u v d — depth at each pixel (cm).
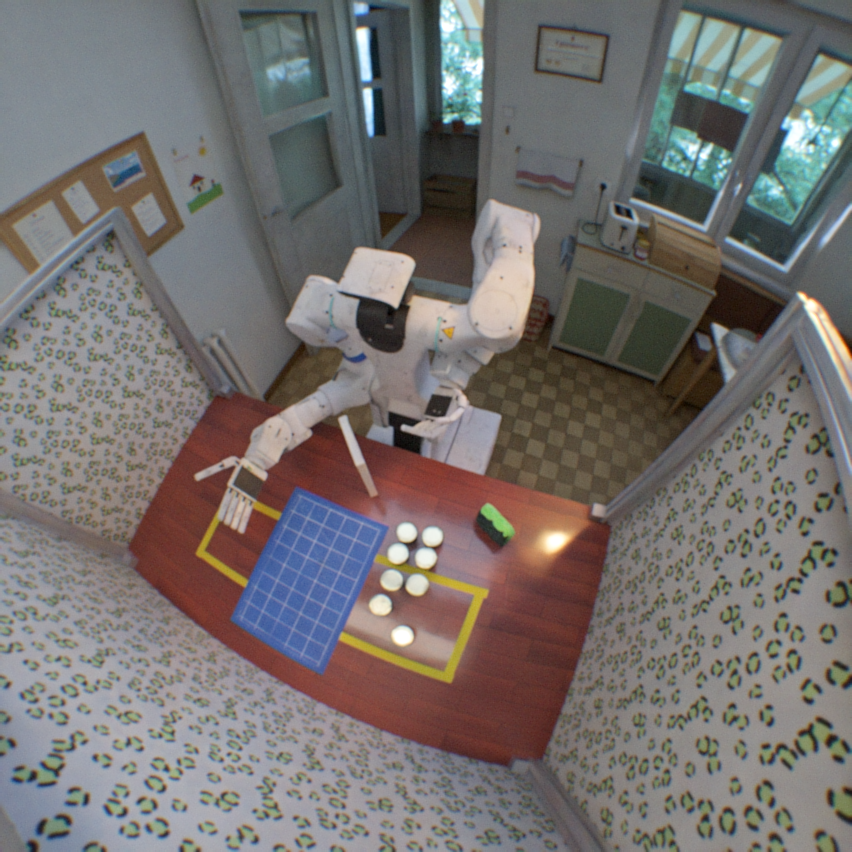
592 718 49.2
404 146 272.4
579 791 37.0
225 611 78.7
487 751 59.3
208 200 116.6
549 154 142.9
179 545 88.4
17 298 39.1
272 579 84.4
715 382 172.4
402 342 72.8
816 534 21.0
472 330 67.0
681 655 35.7
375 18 164.4
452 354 84.3
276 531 91.9
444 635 77.1
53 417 56.4
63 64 39.6
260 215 139.8
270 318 191.5
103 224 52.6
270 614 79.1
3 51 27.4
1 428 42.8
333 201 186.5
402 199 324.7
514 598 81.4
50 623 28.7
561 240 188.2
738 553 33.4
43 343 49.7
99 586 52.9
